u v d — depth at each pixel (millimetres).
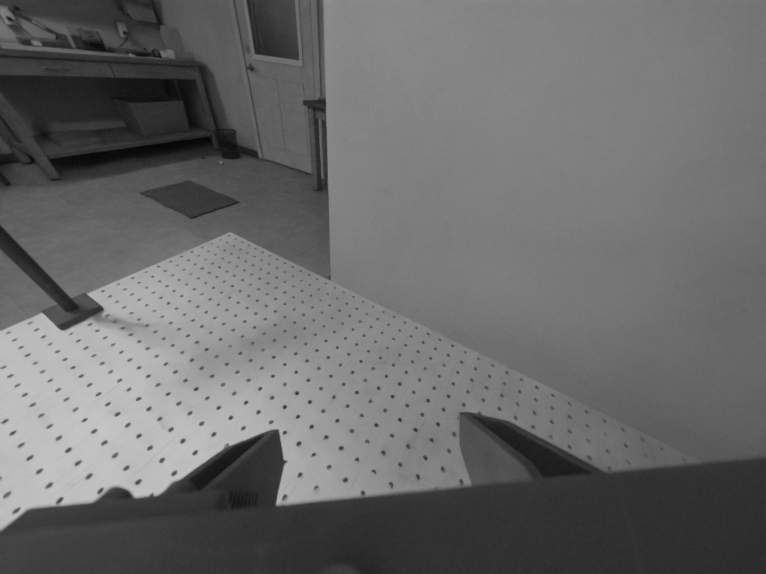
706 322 333
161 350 418
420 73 342
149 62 2525
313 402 380
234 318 482
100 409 345
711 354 349
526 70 291
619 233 328
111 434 325
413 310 592
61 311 441
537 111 305
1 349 393
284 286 560
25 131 2095
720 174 262
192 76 2880
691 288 322
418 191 432
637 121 270
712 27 221
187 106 3515
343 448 342
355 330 489
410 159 410
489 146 348
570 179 324
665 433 444
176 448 321
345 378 414
